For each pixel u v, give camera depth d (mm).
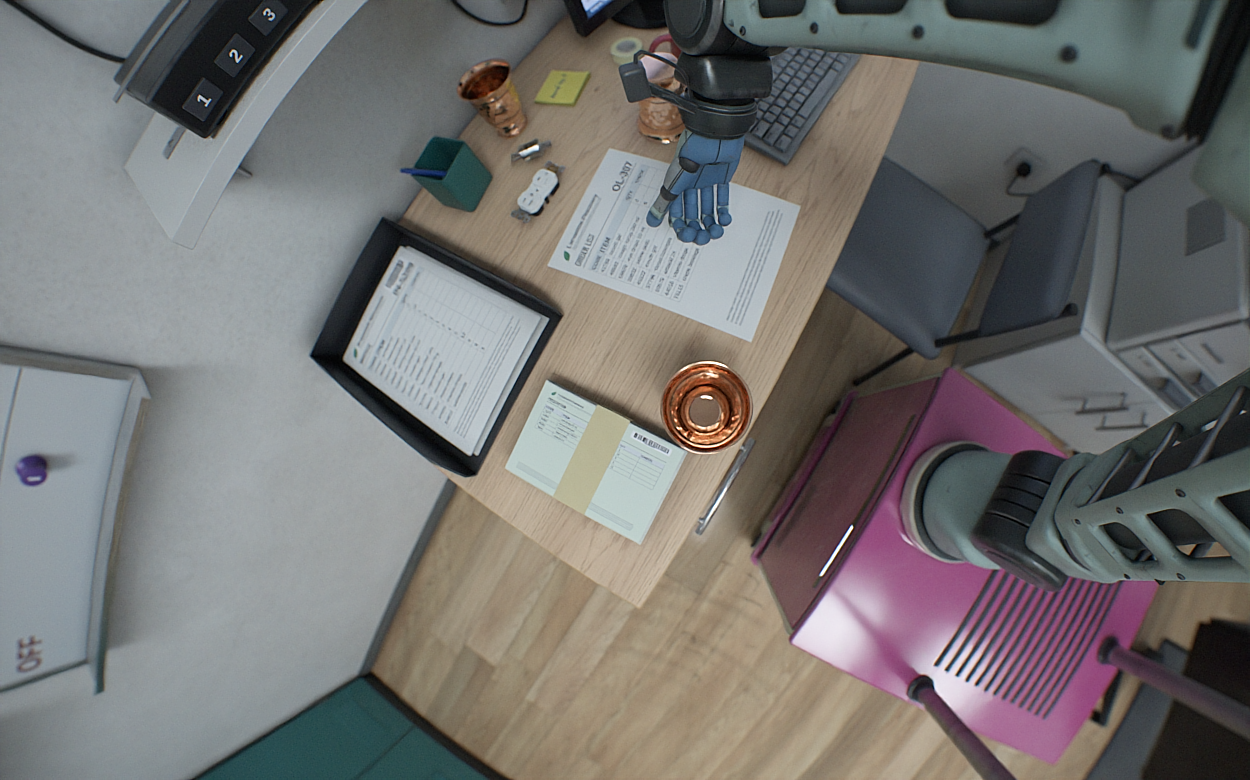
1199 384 413
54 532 226
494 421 531
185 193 173
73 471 242
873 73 541
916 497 520
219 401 436
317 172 436
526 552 1242
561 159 583
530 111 607
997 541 338
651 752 1089
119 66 169
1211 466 93
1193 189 401
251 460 525
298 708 862
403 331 567
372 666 1248
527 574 1232
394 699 1196
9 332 163
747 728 1066
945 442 551
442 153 546
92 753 272
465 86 512
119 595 321
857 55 536
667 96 266
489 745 1154
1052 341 687
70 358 222
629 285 538
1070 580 485
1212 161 53
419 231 600
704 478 492
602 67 603
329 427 680
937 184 1079
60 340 210
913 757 957
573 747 1122
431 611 1254
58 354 211
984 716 472
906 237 764
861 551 558
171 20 141
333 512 779
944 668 504
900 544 550
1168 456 142
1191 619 811
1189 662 498
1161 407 544
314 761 750
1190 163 410
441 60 502
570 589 1208
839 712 1034
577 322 541
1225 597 783
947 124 863
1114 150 566
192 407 395
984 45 94
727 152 319
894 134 1016
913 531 520
